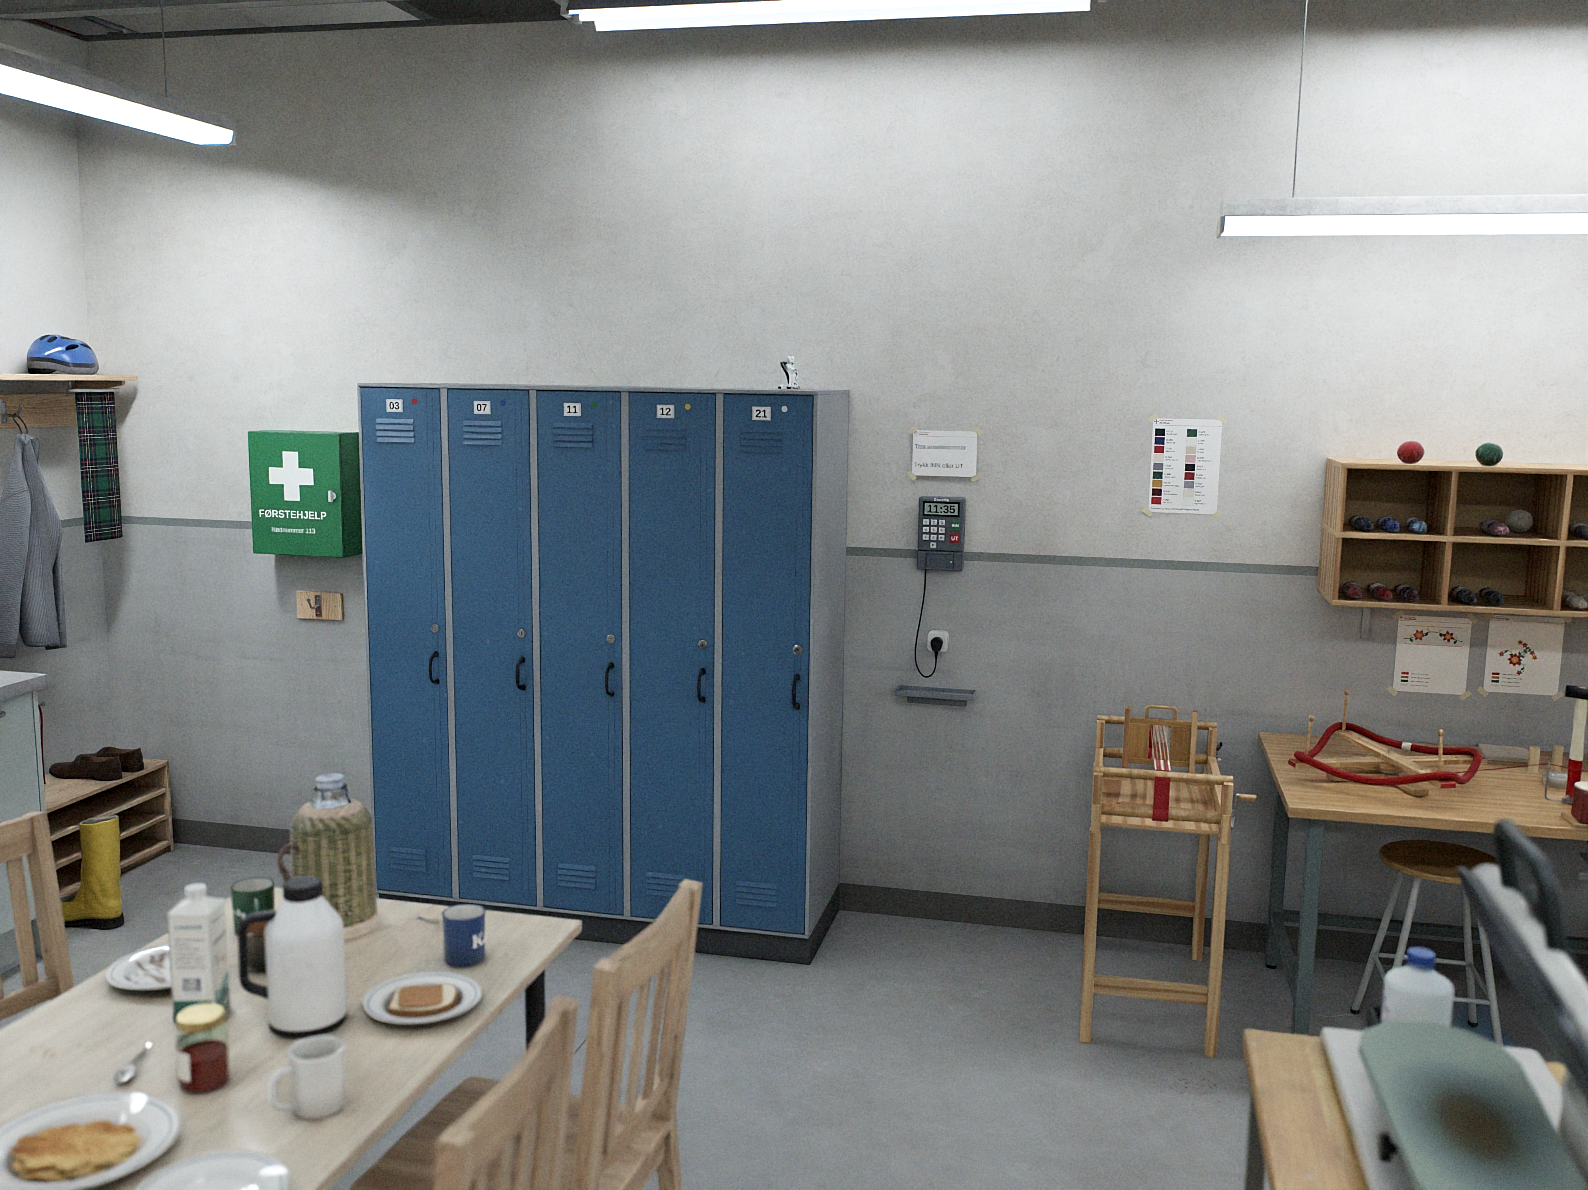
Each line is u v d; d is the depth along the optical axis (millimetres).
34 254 4858
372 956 2603
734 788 4285
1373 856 4376
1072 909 4618
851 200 4441
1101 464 4387
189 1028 2081
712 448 4142
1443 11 3988
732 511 4157
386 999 2400
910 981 4242
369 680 4514
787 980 4235
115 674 5324
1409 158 4063
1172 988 3808
